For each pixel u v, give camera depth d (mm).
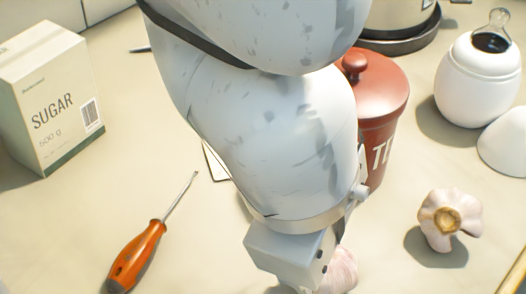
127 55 725
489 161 602
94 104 590
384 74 522
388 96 501
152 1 281
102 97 667
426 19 740
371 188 563
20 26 683
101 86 681
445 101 623
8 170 583
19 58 516
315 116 279
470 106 605
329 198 326
